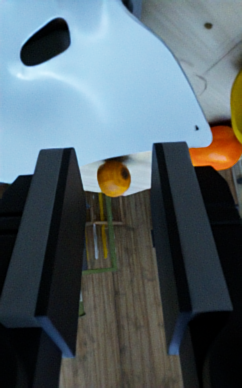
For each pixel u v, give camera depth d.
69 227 0.053
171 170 0.053
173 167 0.053
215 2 0.182
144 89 0.159
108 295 3.061
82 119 0.183
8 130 0.175
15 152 0.180
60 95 0.176
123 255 3.077
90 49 0.148
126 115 0.176
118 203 3.028
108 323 2.980
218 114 0.330
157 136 0.171
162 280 0.055
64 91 0.175
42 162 0.056
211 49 0.224
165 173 0.052
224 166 0.360
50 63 0.163
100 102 0.176
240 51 0.229
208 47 0.221
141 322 2.837
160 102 0.158
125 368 2.938
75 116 0.182
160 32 0.202
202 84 0.269
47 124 0.181
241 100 0.233
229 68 0.249
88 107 0.179
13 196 0.056
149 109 0.165
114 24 0.137
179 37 0.208
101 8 0.133
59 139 0.186
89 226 2.842
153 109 0.163
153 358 2.705
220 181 0.056
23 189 0.057
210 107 0.313
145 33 0.133
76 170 0.063
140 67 0.151
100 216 3.223
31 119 0.177
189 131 0.154
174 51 0.222
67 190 0.053
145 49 0.141
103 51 0.151
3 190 2.477
